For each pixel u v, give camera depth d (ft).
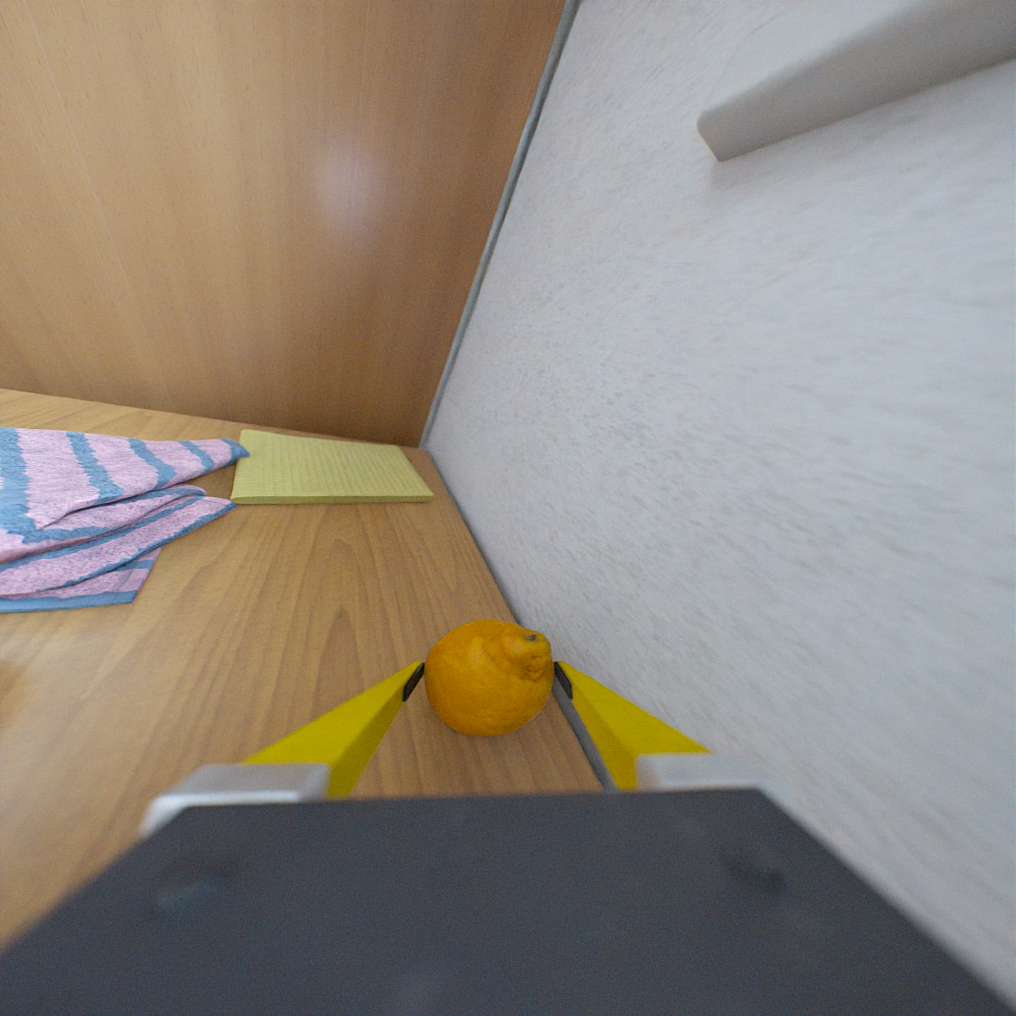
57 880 0.287
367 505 0.980
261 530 0.744
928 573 0.270
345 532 0.835
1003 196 0.251
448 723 0.441
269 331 1.110
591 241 0.675
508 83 0.829
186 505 0.671
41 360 0.987
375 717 0.315
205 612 0.537
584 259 0.692
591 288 0.666
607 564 0.578
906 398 0.287
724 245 0.436
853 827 0.298
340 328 1.170
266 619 0.561
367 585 0.703
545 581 0.736
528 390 0.859
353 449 1.247
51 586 0.456
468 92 0.821
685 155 0.496
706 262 0.456
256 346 1.134
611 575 0.569
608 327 0.616
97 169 0.745
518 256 0.961
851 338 0.321
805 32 0.308
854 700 0.303
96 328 0.967
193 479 0.823
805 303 0.355
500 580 0.924
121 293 0.923
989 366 0.252
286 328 1.118
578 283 0.704
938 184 0.280
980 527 0.250
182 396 1.191
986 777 0.241
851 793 0.300
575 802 0.171
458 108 0.837
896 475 0.289
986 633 0.245
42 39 0.612
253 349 1.139
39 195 0.749
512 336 0.960
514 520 0.877
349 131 0.813
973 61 0.261
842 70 0.298
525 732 0.536
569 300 0.728
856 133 0.328
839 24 0.286
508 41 0.777
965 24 0.243
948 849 0.253
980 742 0.244
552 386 0.764
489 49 0.778
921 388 0.280
